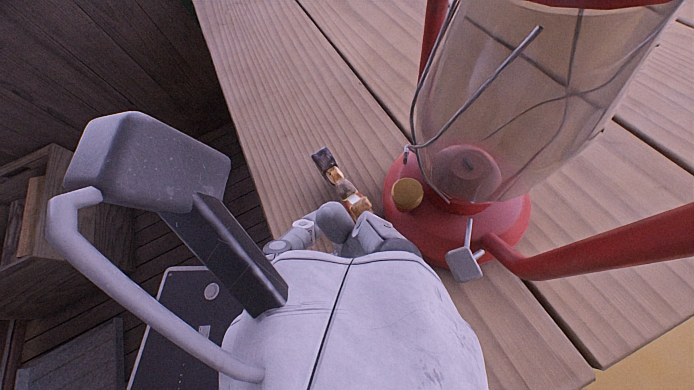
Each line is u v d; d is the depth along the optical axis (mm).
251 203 1164
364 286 72
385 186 232
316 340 59
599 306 193
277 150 316
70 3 818
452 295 213
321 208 152
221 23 483
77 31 875
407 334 62
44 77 933
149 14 922
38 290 921
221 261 61
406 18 395
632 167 236
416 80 332
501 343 193
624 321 187
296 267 76
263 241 1068
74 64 941
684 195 218
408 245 89
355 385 53
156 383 662
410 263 77
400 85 332
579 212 226
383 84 338
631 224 82
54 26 842
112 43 941
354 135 307
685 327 396
